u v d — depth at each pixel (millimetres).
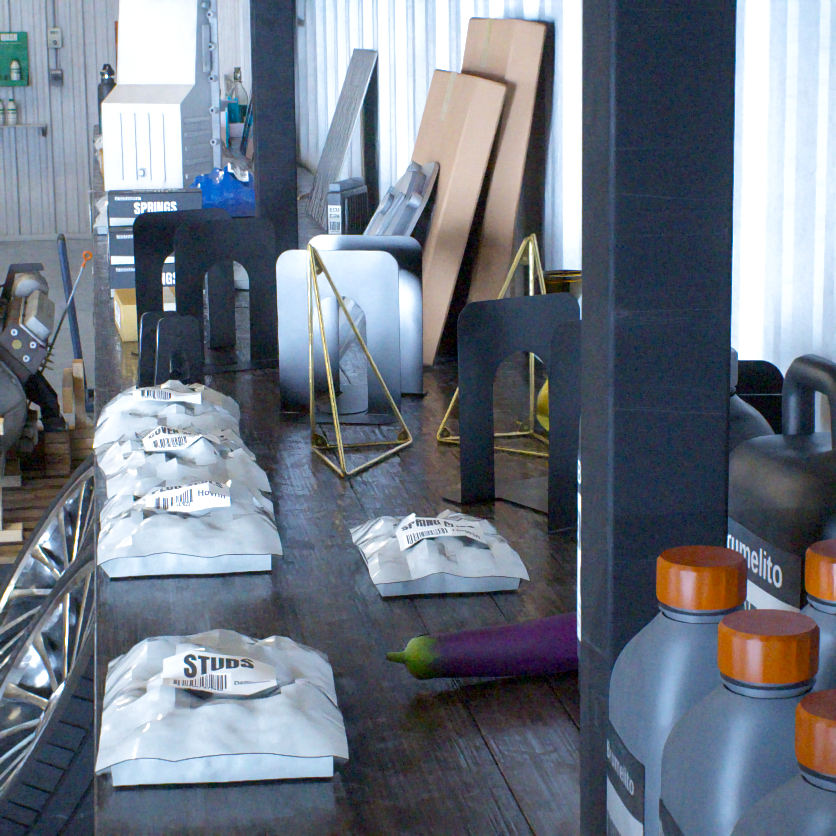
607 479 1076
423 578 1792
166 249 3011
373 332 2546
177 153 5467
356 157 5131
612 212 1048
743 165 2014
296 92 6651
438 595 1807
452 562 1805
